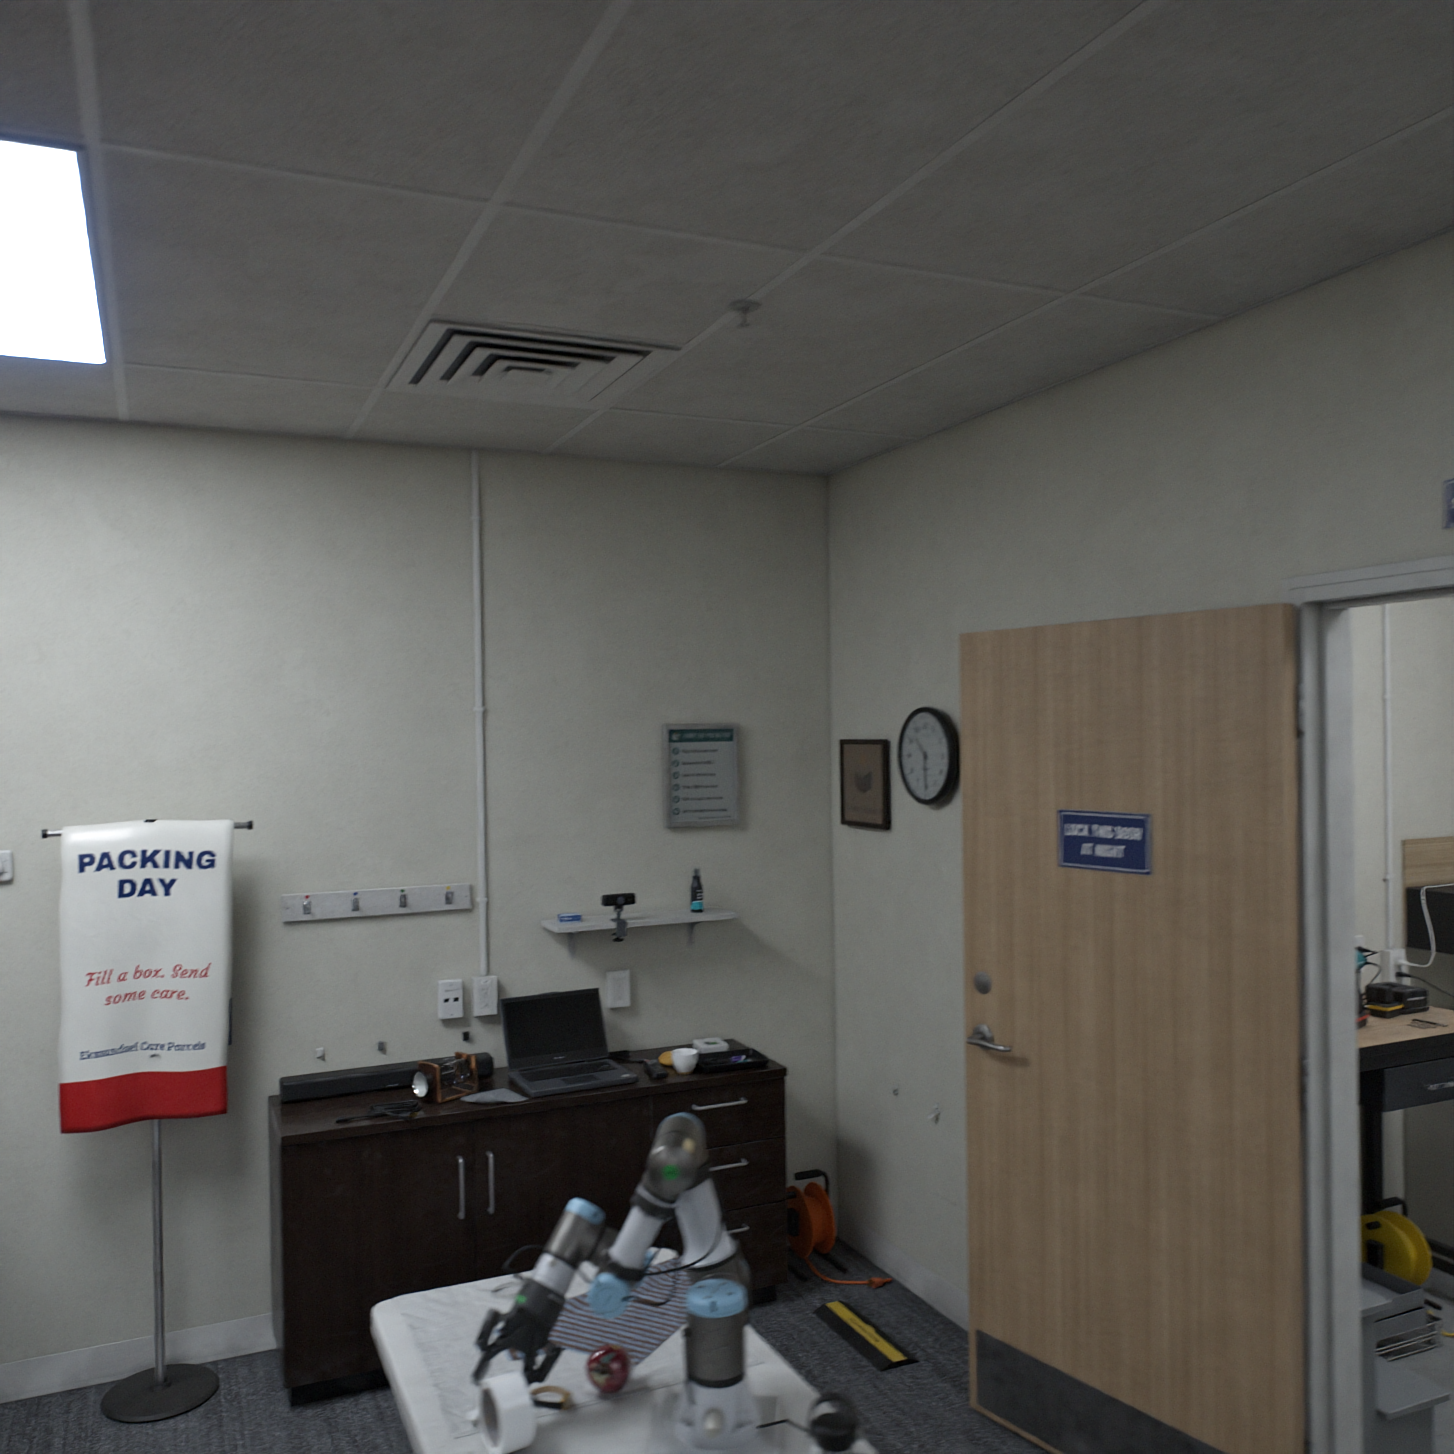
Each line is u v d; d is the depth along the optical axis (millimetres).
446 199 2111
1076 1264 3035
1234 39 1657
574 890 4102
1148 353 3024
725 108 1820
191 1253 3639
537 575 4053
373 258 2374
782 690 4406
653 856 4213
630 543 4180
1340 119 1882
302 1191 3361
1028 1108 3147
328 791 3793
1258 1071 2645
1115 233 2307
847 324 2805
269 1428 3292
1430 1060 3652
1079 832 3003
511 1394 1860
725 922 4319
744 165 2005
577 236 2283
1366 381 2482
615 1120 3715
